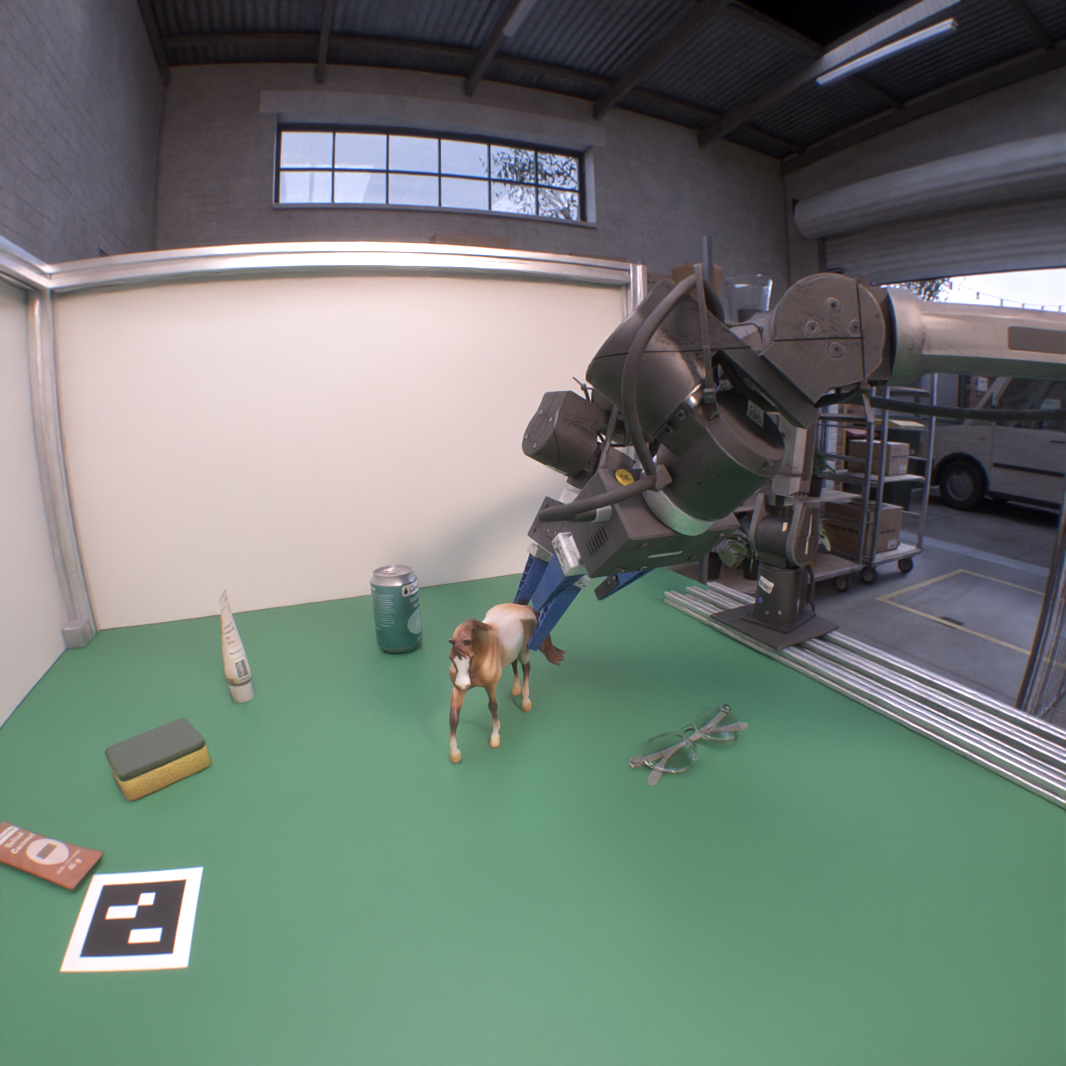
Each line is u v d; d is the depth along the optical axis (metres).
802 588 0.747
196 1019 0.223
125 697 0.590
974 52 2.465
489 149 3.927
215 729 0.541
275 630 0.822
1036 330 0.205
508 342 0.991
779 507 0.752
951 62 2.667
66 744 0.476
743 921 0.306
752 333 0.597
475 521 1.042
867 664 0.609
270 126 3.100
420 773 0.488
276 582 0.915
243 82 2.925
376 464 0.945
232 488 0.852
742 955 0.280
